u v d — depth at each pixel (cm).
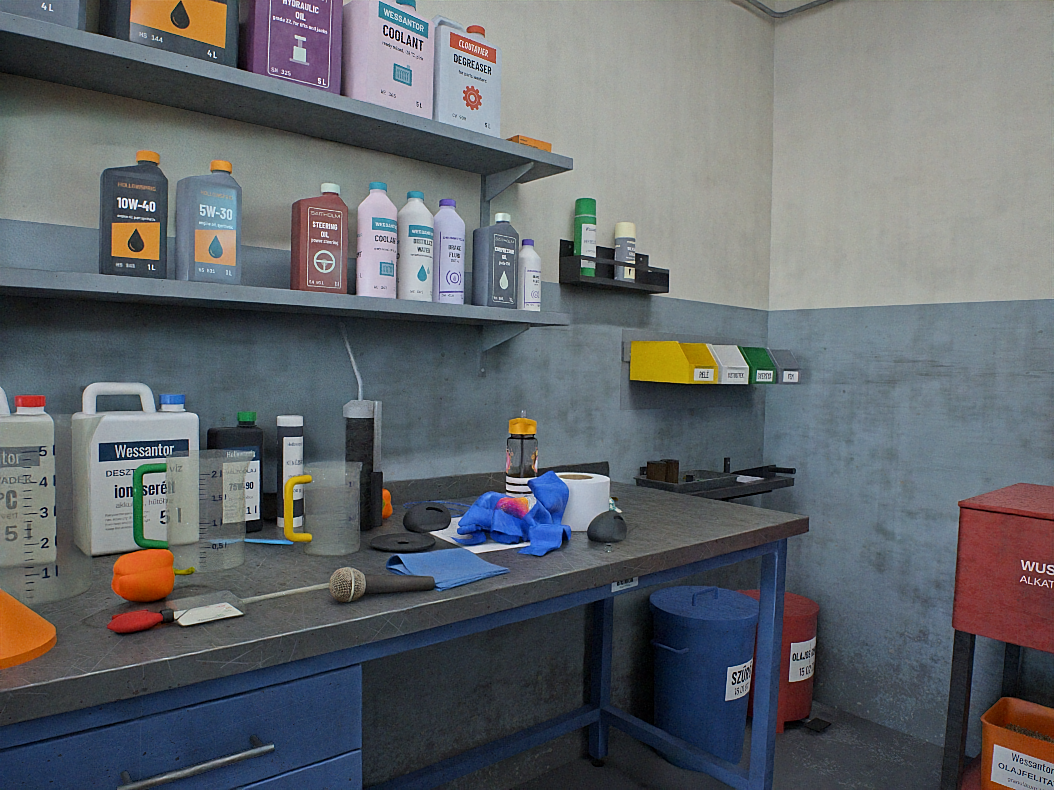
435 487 188.0
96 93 134.8
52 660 80.6
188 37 128.5
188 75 126.5
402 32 153.3
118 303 139.8
